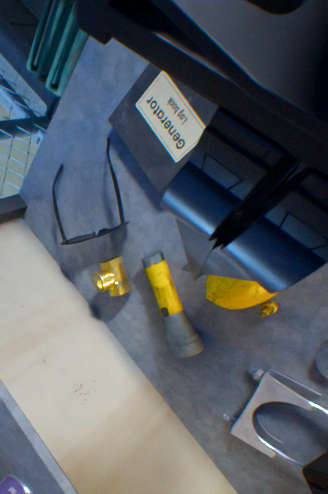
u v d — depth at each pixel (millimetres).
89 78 523
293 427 508
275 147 75
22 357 608
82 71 527
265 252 90
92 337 687
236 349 525
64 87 1065
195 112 423
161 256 534
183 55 76
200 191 95
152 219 540
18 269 701
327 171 70
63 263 735
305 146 70
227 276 127
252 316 487
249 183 85
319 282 412
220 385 571
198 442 658
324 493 235
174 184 98
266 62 56
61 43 953
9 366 591
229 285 418
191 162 95
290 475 543
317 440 490
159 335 623
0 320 628
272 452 517
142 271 594
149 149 484
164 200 103
